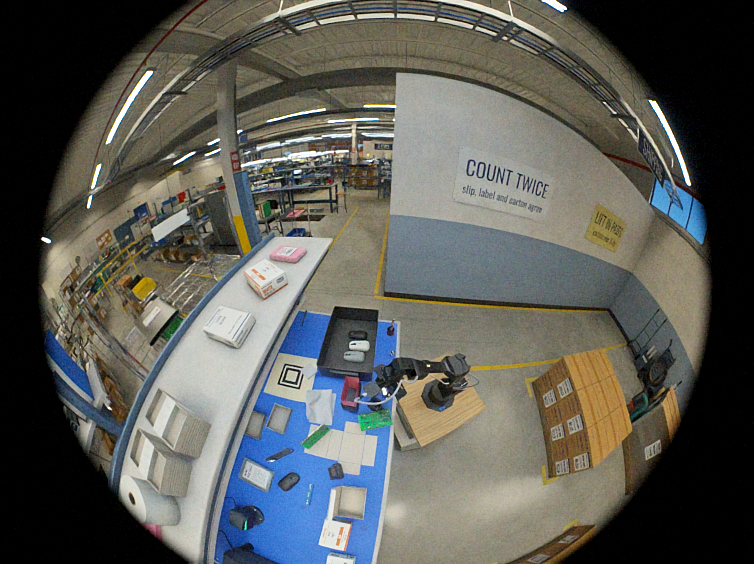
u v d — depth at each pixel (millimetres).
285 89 2095
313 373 911
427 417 869
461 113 1227
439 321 2394
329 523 301
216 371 346
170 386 265
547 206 1565
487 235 1975
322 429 654
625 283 1762
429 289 2577
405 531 565
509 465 902
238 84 2392
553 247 1862
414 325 2343
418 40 1255
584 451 439
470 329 2274
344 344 1078
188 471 119
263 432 626
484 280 2366
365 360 999
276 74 1770
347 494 448
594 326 2043
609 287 1954
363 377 871
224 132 1466
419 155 1573
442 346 2086
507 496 642
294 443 616
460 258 2219
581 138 890
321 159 8593
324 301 2641
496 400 1488
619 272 1693
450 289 2533
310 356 1010
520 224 1802
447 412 882
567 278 2089
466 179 1630
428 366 606
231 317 446
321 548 197
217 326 414
